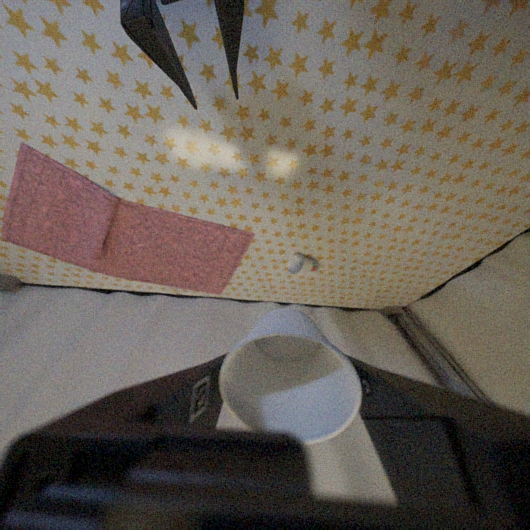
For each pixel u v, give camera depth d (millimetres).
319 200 376
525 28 221
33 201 357
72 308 519
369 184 355
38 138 287
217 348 494
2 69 233
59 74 238
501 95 265
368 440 394
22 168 314
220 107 266
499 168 340
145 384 64
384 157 321
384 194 371
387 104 269
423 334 604
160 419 52
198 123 279
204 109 267
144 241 430
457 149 315
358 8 208
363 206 389
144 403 51
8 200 354
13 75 238
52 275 520
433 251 493
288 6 205
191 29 215
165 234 423
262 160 319
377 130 292
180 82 187
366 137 298
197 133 288
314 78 247
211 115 273
